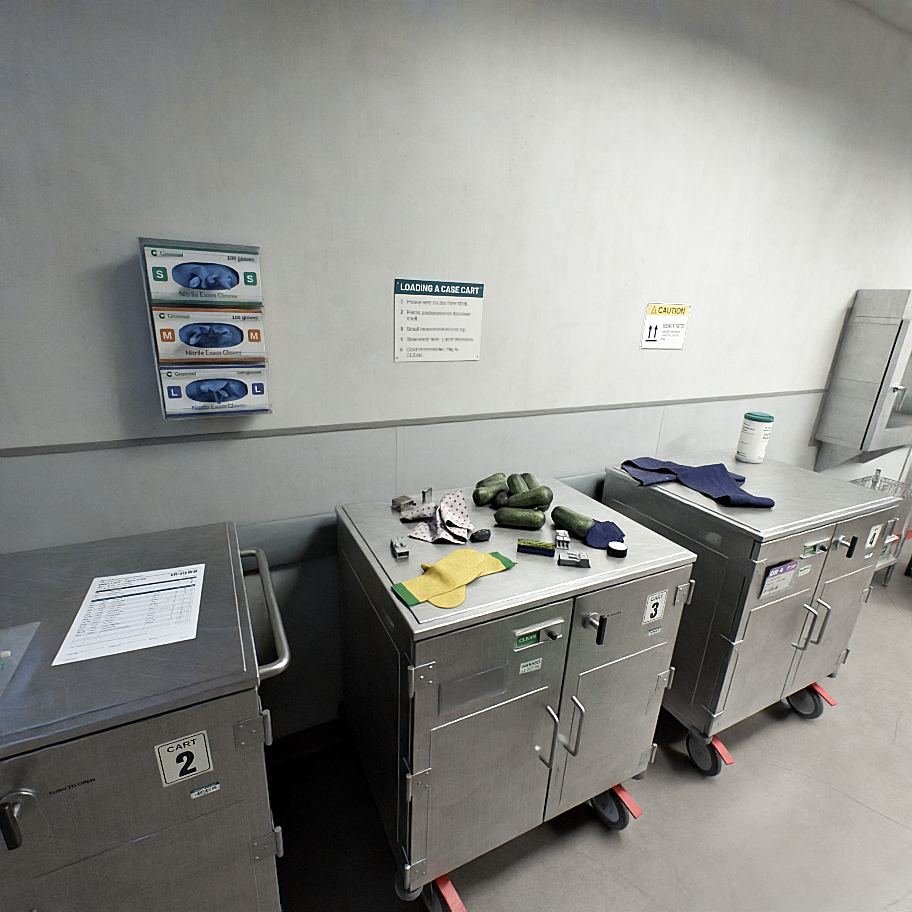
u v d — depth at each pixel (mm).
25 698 755
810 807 1681
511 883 1425
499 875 1443
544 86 1448
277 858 1462
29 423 1153
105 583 1047
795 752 1889
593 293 1753
